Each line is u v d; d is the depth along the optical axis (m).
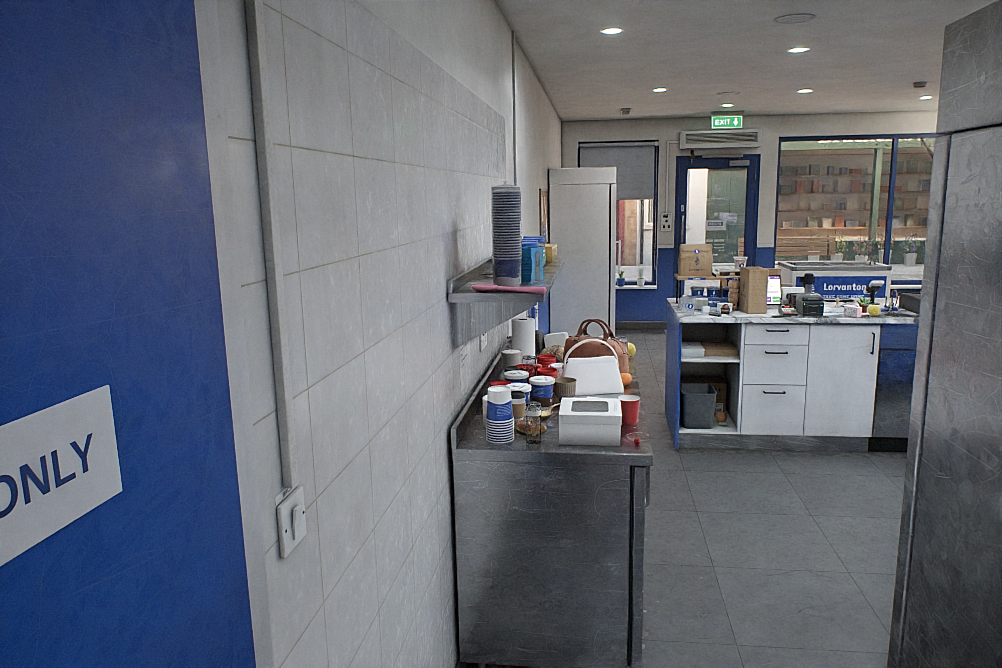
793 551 3.473
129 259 0.534
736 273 5.098
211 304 0.648
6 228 0.423
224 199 0.758
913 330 4.526
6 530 0.421
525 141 4.738
